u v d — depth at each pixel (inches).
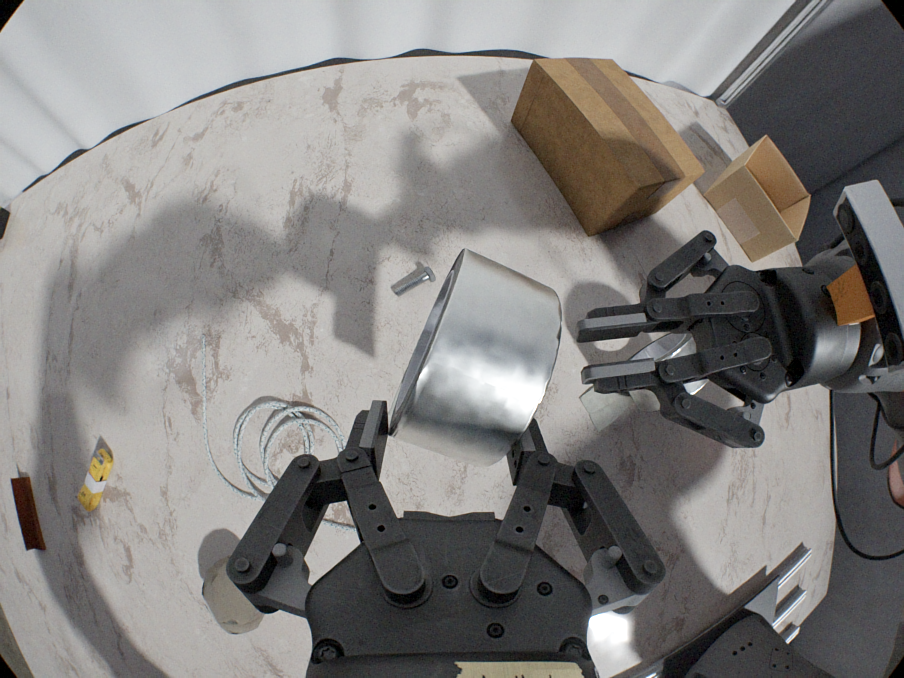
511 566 3.13
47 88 7.72
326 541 12.44
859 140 26.70
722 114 22.02
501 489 13.75
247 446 12.76
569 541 13.60
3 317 10.96
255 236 14.48
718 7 12.30
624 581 3.31
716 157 20.09
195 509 11.80
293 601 2.96
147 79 12.14
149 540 10.99
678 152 12.91
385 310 14.58
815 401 17.30
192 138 15.10
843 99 20.10
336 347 14.04
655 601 13.35
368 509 3.86
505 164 16.80
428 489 13.41
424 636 2.63
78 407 11.48
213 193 14.62
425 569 3.34
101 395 11.90
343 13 13.90
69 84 8.91
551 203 16.66
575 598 3.00
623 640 12.75
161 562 10.86
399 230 15.34
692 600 13.52
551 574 3.31
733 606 13.62
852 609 30.69
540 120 15.14
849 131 25.69
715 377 5.96
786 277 5.09
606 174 13.13
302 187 15.22
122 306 12.89
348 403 13.68
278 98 16.21
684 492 14.66
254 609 10.31
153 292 13.29
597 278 16.15
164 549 11.06
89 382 11.87
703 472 15.00
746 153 16.80
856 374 4.38
